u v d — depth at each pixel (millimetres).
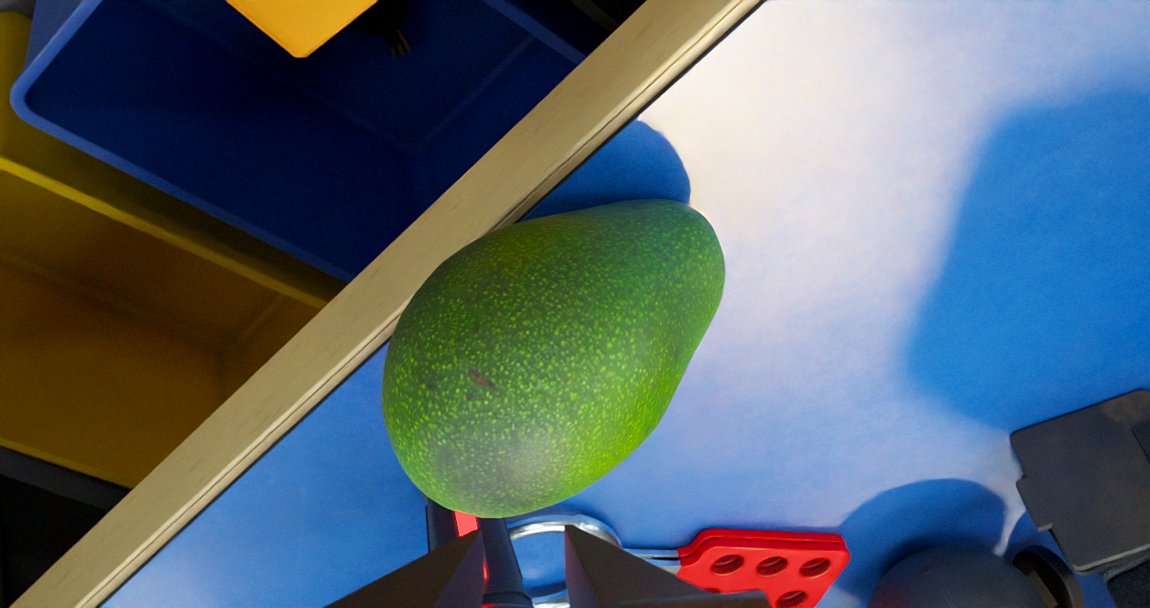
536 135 394
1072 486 486
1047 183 421
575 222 363
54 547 1637
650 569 235
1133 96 404
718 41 364
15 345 1285
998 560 521
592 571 236
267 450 435
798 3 360
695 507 496
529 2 1076
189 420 1376
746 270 421
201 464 449
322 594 488
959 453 504
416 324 349
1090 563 472
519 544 490
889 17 368
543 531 475
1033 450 496
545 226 362
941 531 536
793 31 365
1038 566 537
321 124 1269
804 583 527
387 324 411
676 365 361
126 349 1375
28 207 1306
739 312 433
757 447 479
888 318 448
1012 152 409
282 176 1180
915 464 504
